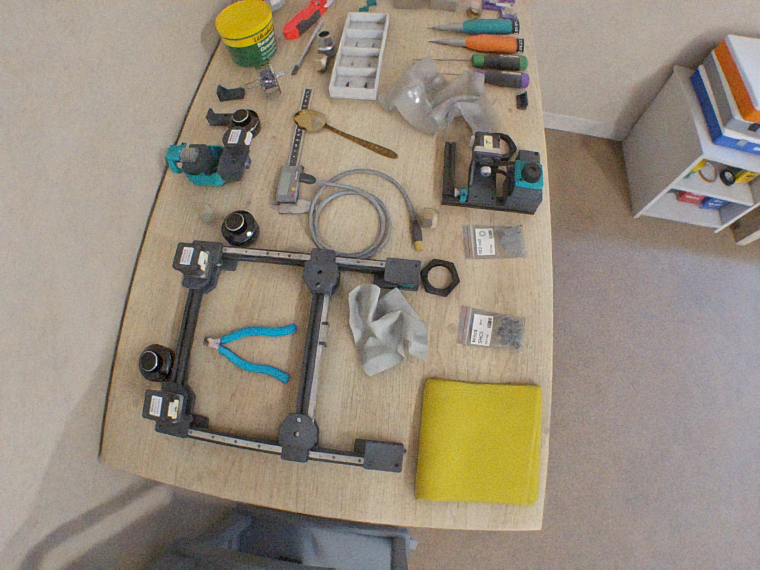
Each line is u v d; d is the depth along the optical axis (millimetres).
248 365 509
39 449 377
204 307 540
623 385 1220
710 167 1193
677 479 1117
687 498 1095
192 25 612
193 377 511
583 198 1422
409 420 497
